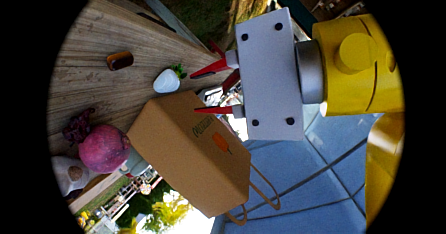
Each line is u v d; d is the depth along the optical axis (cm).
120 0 48.0
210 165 27.8
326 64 7.2
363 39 5.1
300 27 210.4
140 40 13.1
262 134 12.0
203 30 161.6
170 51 19.1
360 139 180.5
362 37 5.1
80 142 13.9
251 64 11.6
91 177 31.6
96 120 17.2
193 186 30.4
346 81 7.0
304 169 242.8
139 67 16.5
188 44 22.6
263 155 350.5
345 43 5.5
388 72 5.7
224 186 28.5
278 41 10.2
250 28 11.1
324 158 244.0
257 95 11.7
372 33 5.8
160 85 20.8
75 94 11.0
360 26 6.2
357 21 6.5
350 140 199.5
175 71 22.6
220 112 15.1
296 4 200.4
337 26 7.0
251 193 244.5
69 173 13.7
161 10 69.3
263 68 11.1
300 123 10.3
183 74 22.4
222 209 30.8
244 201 28.7
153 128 28.1
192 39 71.0
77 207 33.3
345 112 8.6
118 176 52.8
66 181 13.1
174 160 29.4
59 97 9.6
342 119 239.4
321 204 166.0
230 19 186.1
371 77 6.2
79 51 8.5
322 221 143.4
